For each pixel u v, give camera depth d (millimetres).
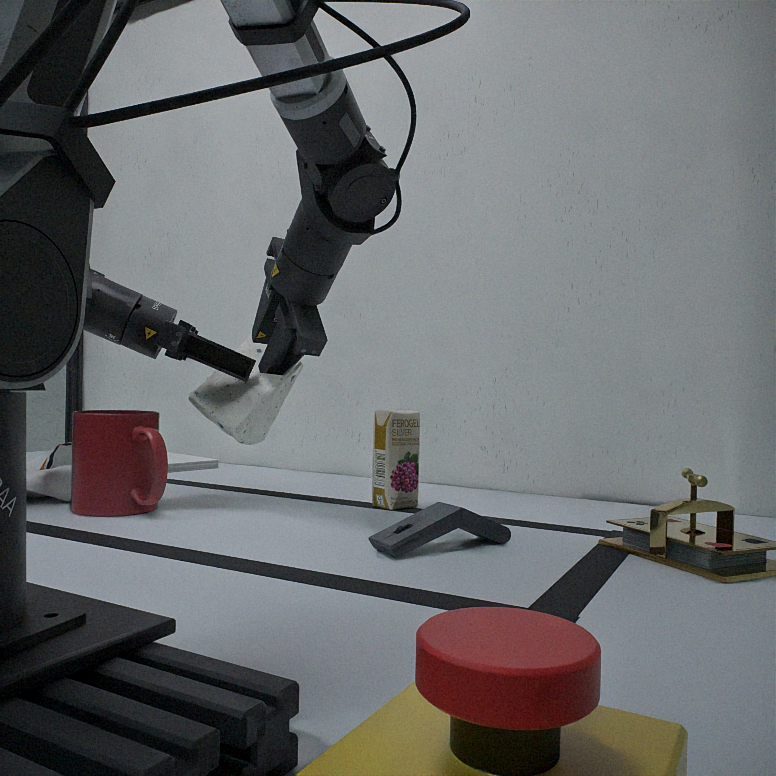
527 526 673
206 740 206
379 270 989
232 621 393
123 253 1242
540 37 880
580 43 858
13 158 256
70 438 1265
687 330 797
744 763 256
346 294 1018
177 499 779
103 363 1259
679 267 801
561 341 863
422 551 566
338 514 713
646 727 168
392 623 396
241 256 1114
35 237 253
